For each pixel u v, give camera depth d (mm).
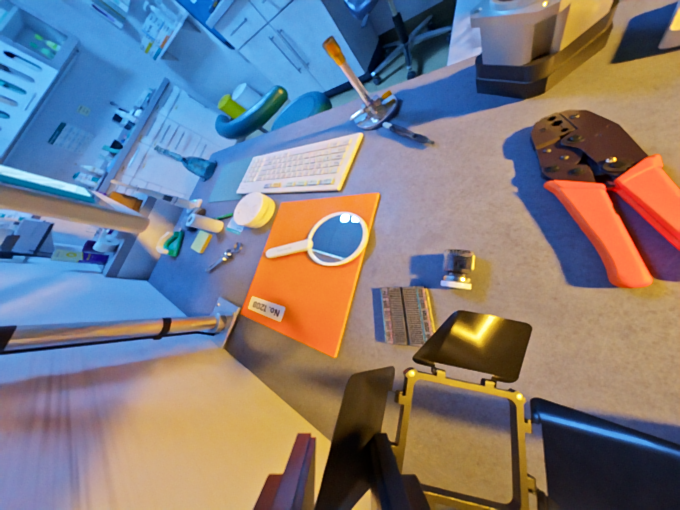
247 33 1499
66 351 322
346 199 367
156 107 2067
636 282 158
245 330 409
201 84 2578
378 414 83
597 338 170
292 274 380
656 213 164
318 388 288
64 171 2073
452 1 1364
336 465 61
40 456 182
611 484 70
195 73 2424
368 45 1590
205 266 590
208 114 2396
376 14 1519
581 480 74
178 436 225
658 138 188
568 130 215
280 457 226
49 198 99
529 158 239
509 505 78
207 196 762
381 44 1702
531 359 187
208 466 202
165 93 2098
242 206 506
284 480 59
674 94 192
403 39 1381
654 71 205
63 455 186
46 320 397
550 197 217
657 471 65
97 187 1903
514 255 218
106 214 113
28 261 761
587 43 222
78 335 289
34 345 264
